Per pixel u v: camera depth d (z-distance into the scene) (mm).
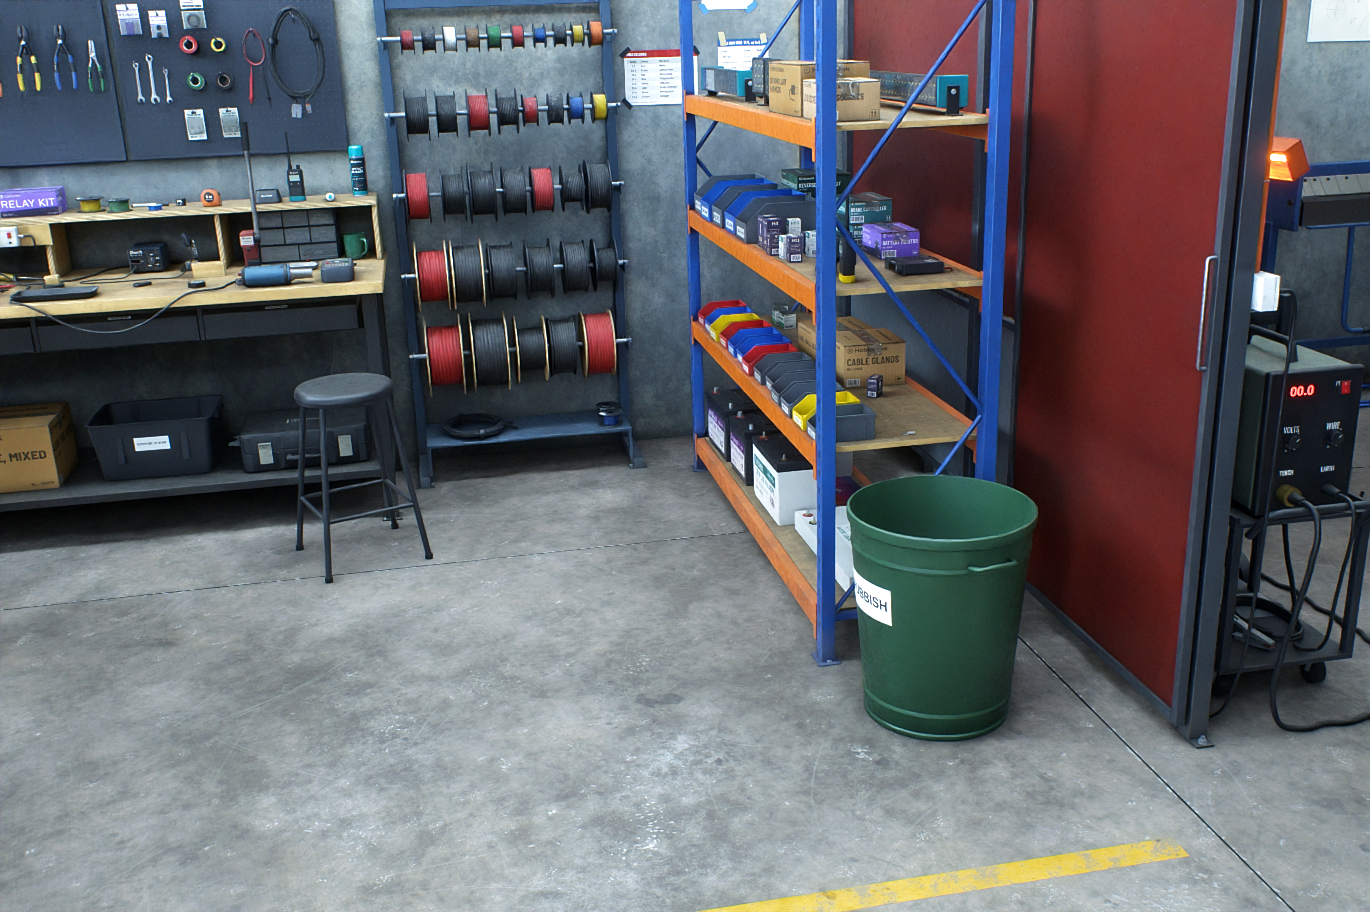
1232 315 2910
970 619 3154
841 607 3723
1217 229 2859
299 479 4555
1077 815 2966
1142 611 3351
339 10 4987
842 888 2745
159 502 5182
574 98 5030
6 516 5086
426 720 3472
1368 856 2789
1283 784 3056
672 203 5458
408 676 3713
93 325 4504
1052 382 3729
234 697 3629
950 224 4487
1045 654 3712
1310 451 3219
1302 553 4331
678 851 2887
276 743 3385
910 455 5428
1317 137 5941
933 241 4654
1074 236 3521
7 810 3130
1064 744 3254
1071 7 3422
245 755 3333
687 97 4817
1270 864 2774
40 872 2891
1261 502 3236
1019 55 3857
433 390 5500
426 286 5062
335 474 4826
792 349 4357
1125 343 3310
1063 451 3701
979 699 3257
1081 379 3557
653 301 5569
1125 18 3169
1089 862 2801
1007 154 3355
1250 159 2805
